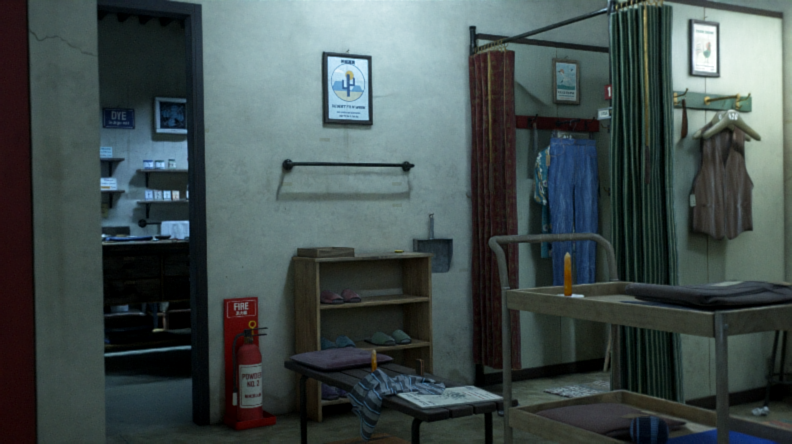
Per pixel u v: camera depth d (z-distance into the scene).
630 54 3.836
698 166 4.181
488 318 4.811
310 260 4.232
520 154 5.177
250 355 4.163
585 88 5.443
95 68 1.371
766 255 4.582
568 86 5.360
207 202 4.226
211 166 4.236
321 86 4.541
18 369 1.323
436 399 2.664
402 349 4.792
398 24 4.783
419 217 4.851
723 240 4.410
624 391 2.333
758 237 4.549
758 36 4.550
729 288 1.812
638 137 3.831
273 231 4.402
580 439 1.928
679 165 4.247
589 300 1.893
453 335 4.967
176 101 8.279
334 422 4.215
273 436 3.971
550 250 5.166
